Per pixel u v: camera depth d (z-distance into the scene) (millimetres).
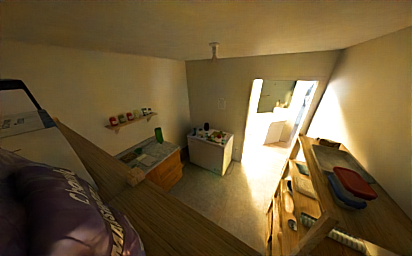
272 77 1908
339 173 577
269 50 1465
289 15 552
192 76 2664
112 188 316
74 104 1264
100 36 830
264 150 3395
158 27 679
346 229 481
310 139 1113
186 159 3081
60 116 1196
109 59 1444
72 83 1220
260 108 5539
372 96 852
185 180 2482
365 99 909
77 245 68
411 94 617
